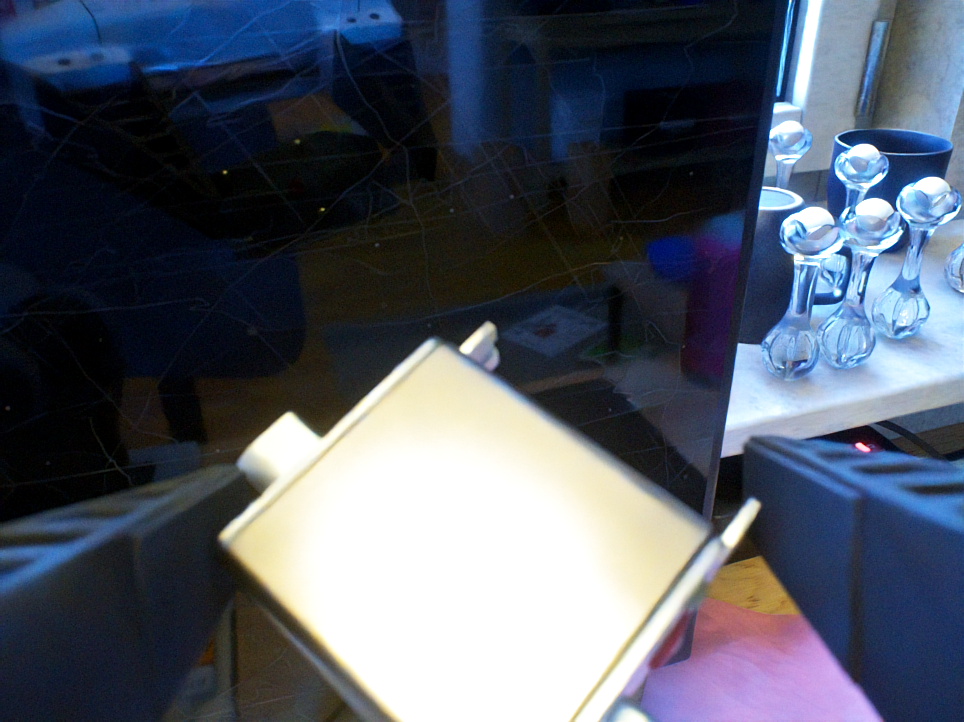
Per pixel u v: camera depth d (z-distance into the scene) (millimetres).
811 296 510
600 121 188
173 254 172
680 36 185
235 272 178
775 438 112
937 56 663
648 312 219
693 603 93
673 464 251
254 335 187
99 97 154
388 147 176
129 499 99
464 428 106
